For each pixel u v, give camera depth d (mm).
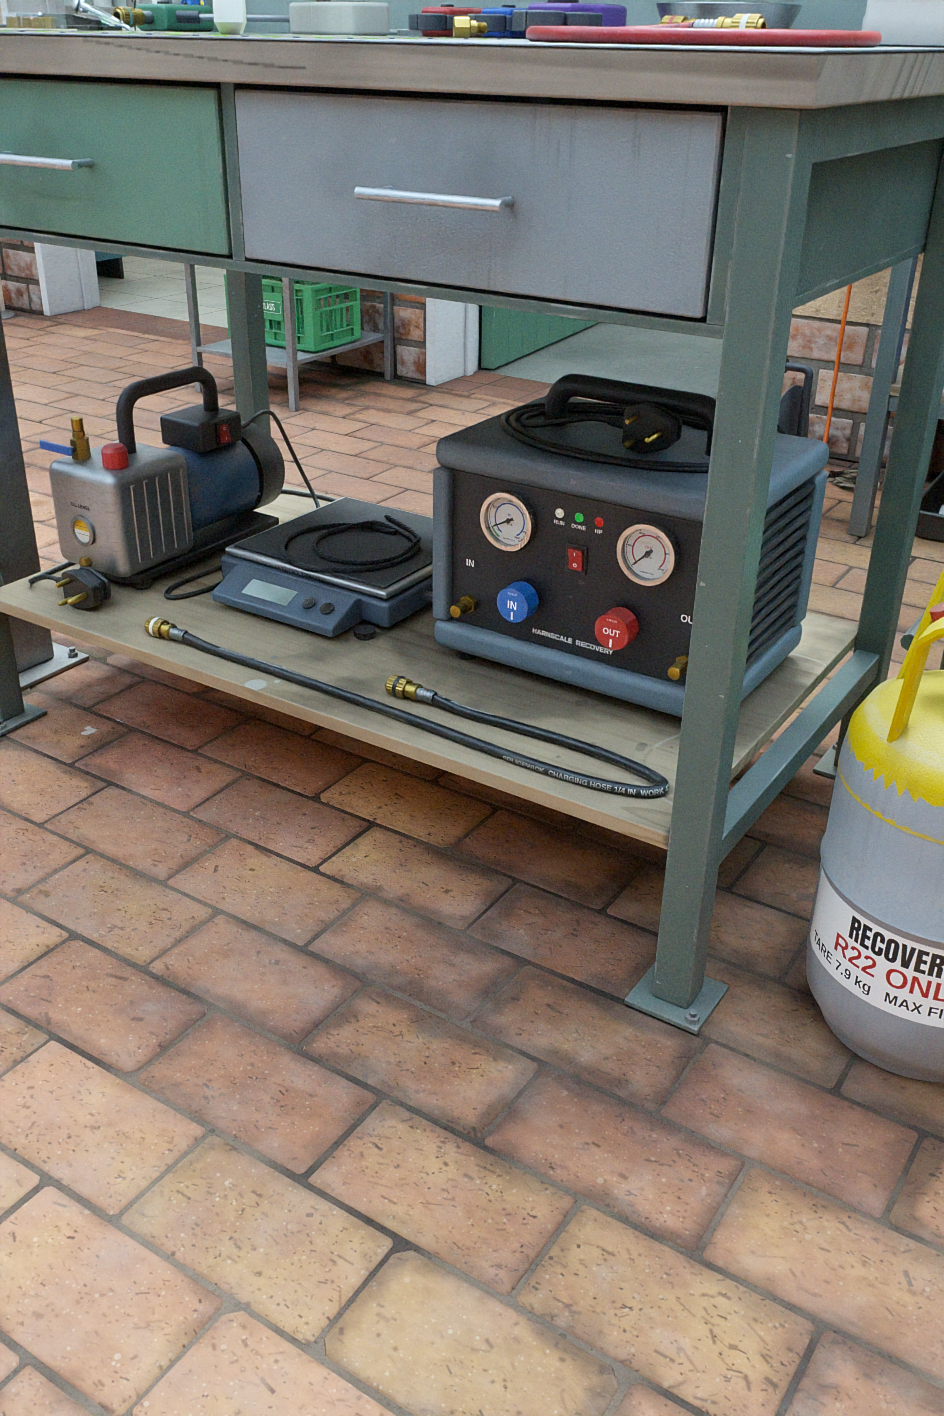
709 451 1346
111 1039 1225
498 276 1056
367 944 1357
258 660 1481
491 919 1397
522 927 1386
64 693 1855
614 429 1433
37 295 4224
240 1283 990
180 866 1478
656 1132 1131
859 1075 1195
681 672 1316
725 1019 1261
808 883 1466
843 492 2719
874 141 1037
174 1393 909
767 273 932
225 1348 940
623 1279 997
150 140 1206
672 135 931
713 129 913
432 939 1366
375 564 1623
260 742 1735
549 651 1429
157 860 1487
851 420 2884
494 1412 900
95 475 1598
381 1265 1008
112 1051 1210
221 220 1196
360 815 1581
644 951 1354
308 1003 1274
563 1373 927
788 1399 914
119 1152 1102
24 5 3845
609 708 1413
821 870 1206
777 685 1469
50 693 1857
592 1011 1269
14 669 1752
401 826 1558
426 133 1041
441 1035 1236
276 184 1145
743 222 927
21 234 1361
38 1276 992
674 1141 1122
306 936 1368
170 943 1354
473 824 1565
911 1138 1129
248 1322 959
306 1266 1004
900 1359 942
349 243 1126
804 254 1072
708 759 1129
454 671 1489
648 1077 1190
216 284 4789
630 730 1369
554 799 1255
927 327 1405
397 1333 953
